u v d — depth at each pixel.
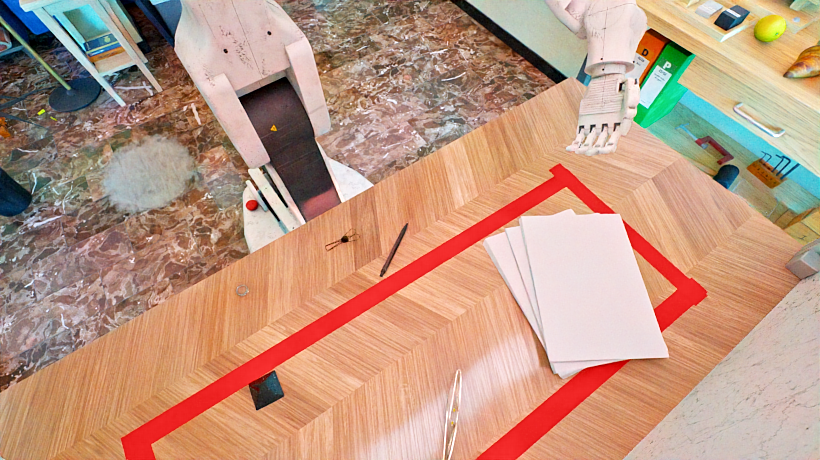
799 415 0.378
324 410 0.611
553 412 0.606
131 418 0.608
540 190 0.817
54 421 0.607
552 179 0.831
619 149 0.872
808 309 0.578
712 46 0.940
